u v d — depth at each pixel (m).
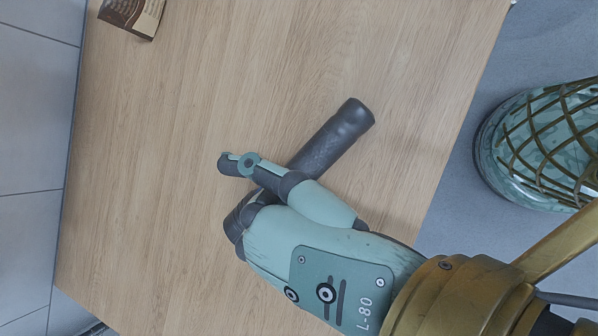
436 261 0.092
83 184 0.376
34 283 0.398
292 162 0.229
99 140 0.357
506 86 0.923
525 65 0.900
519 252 0.950
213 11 0.278
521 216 0.939
